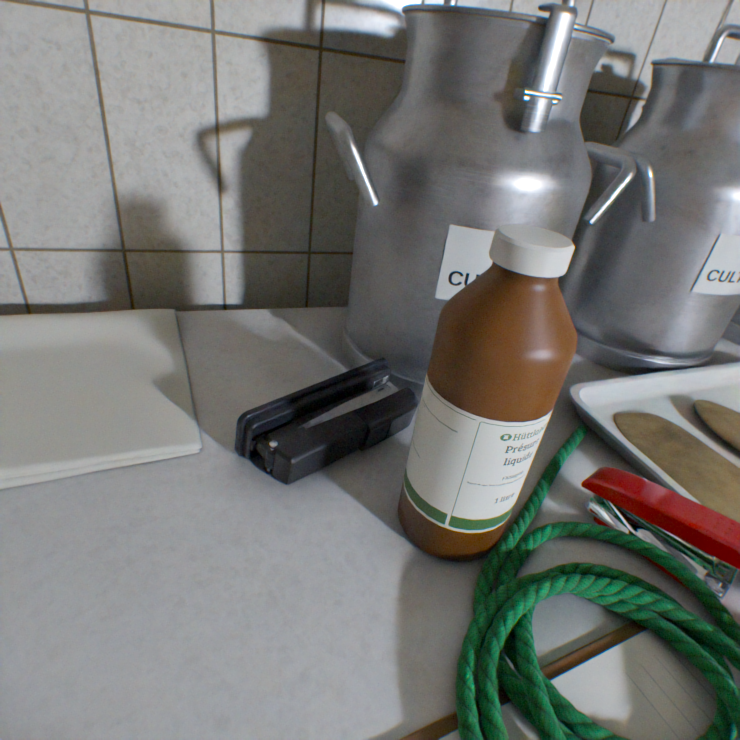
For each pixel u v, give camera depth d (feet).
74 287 2.068
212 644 0.958
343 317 2.231
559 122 1.374
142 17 1.670
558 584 1.059
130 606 0.999
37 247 1.942
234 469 1.355
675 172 1.764
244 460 1.389
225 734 0.836
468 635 0.978
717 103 1.691
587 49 1.287
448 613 1.077
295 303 2.443
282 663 0.945
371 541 1.212
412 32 1.387
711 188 1.722
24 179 1.809
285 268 2.326
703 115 1.726
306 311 2.233
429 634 1.031
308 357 1.901
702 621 1.043
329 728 0.864
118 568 1.065
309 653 0.967
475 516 1.093
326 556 1.159
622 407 1.866
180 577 1.067
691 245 1.821
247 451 1.353
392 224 1.495
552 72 1.227
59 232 1.939
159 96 1.805
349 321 1.858
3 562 1.043
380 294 1.627
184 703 0.867
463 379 0.938
